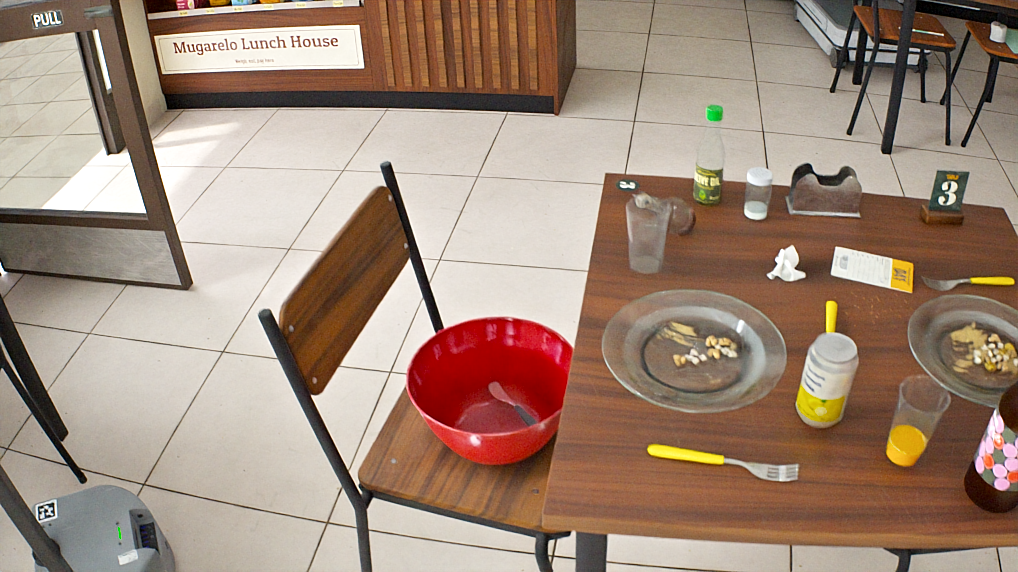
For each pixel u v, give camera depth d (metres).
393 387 2.233
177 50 3.505
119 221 2.445
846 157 3.160
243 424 2.128
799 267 1.354
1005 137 3.340
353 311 1.372
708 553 1.791
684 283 1.328
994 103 3.624
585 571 1.114
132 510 1.700
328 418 2.145
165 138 3.487
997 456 0.894
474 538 1.846
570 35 3.600
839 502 0.977
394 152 3.250
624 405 1.125
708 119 1.400
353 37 3.357
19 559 1.739
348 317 1.357
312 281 1.258
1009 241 1.405
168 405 2.183
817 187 1.443
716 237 1.425
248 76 3.550
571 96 3.600
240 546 1.819
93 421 2.129
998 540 0.919
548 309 2.472
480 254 2.695
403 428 1.501
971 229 1.437
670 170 3.083
